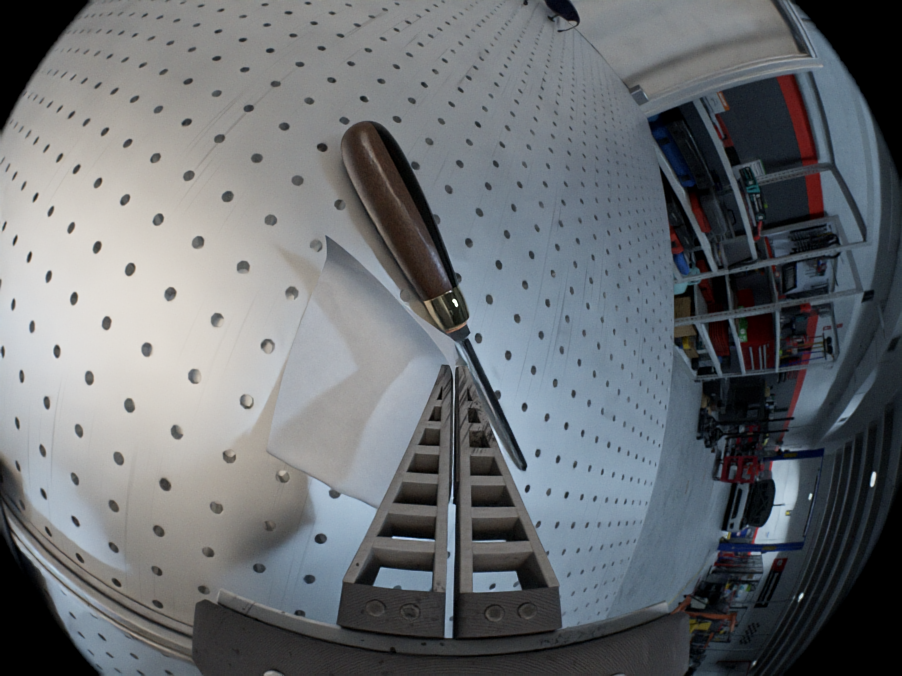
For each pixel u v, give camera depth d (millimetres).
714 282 2238
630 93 562
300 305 140
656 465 343
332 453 129
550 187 259
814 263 1218
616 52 500
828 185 725
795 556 4601
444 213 190
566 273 253
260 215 131
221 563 99
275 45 133
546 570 65
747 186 808
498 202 218
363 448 139
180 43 92
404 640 53
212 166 117
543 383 222
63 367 68
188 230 111
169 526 89
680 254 1381
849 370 1766
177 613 74
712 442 3090
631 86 574
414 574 152
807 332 1964
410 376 163
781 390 3304
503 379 201
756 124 882
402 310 148
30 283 52
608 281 294
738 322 1682
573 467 236
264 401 126
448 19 226
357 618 53
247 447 119
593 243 287
